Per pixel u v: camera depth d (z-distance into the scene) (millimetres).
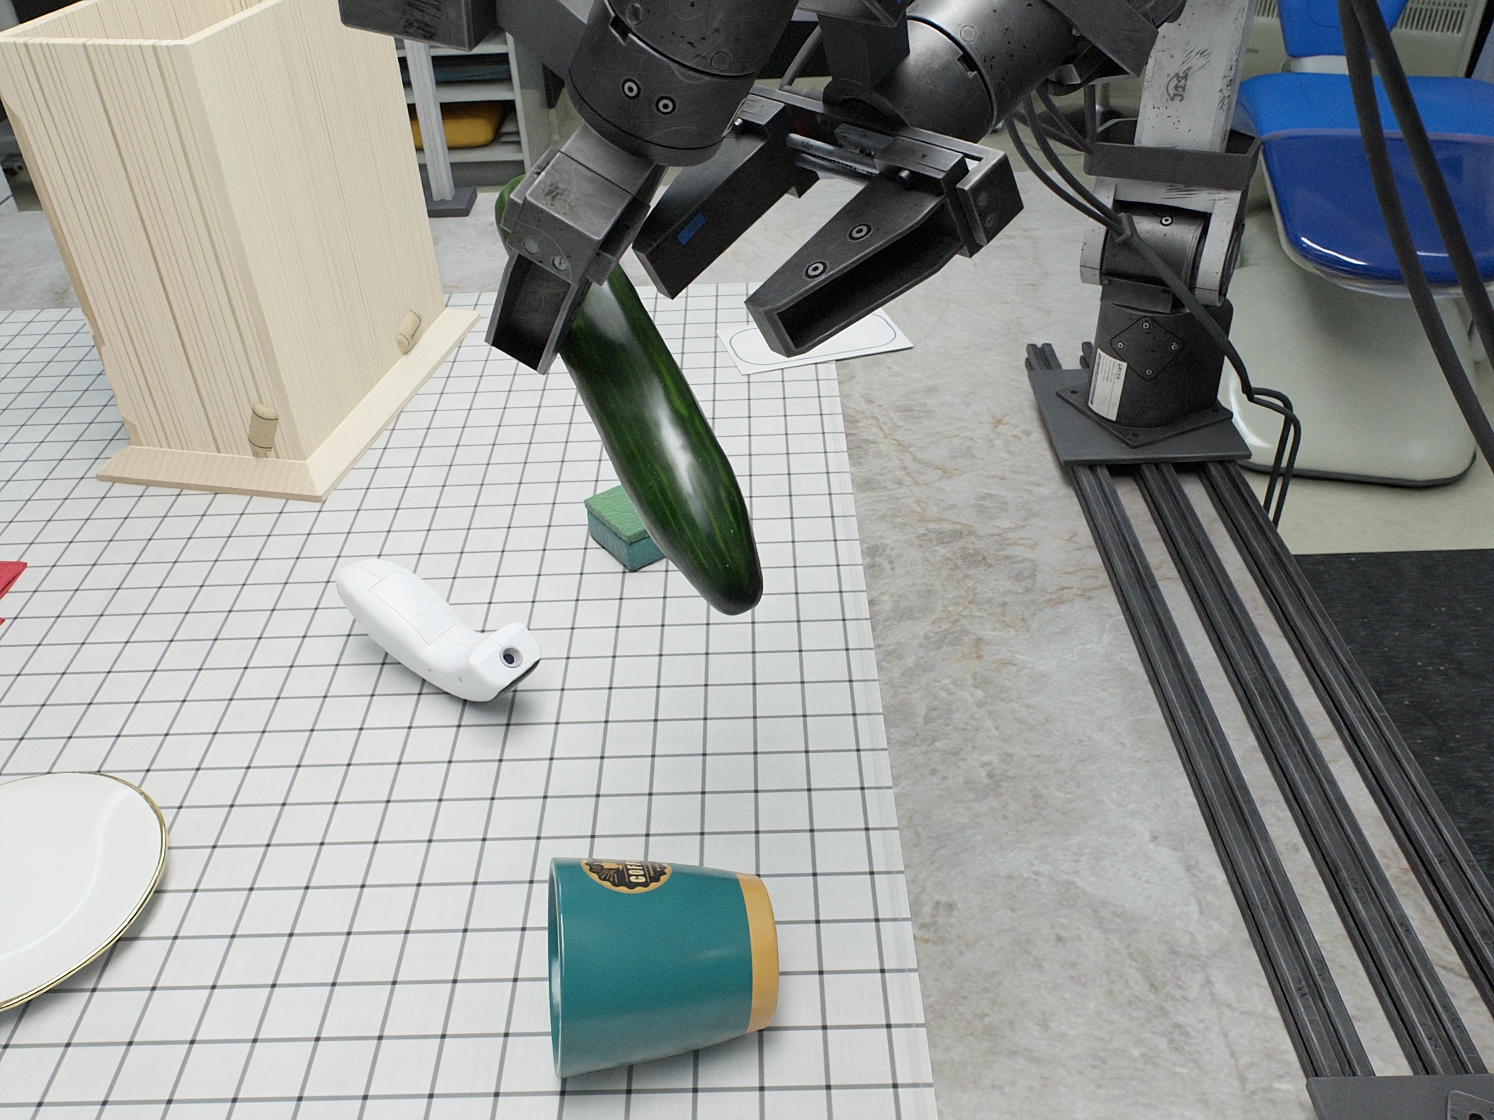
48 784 662
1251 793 646
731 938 507
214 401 899
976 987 561
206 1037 556
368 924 602
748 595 437
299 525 879
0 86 786
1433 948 568
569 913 494
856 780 663
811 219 1297
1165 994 555
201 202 803
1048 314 1099
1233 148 805
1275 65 3945
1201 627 753
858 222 446
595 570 822
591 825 646
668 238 496
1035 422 952
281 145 845
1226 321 861
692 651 753
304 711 725
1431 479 2299
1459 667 1936
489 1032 552
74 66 766
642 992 490
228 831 653
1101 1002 553
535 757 687
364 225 961
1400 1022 530
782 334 448
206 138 775
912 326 1091
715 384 1019
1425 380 2353
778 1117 515
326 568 837
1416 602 2065
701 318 1118
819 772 669
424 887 618
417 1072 538
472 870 625
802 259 447
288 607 804
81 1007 571
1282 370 2407
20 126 800
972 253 456
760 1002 510
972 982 564
